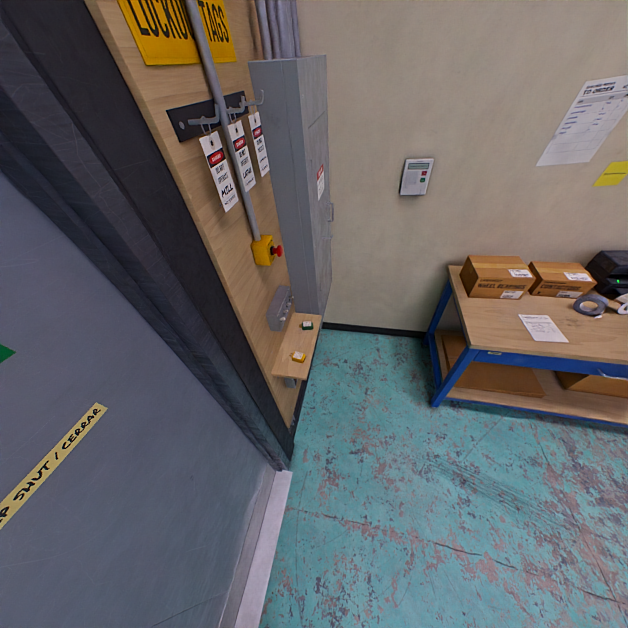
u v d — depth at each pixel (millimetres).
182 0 480
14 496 386
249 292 829
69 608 488
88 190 353
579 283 1399
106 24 364
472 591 1312
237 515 1137
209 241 593
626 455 1701
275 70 701
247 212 742
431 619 1259
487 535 1442
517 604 1289
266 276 960
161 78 442
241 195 719
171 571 741
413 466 1677
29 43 303
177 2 469
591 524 1477
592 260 1541
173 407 661
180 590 796
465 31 1045
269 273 987
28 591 424
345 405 1998
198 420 774
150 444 600
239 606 1297
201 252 589
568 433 1789
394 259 1834
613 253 1472
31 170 336
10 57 288
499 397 1755
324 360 2308
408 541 1431
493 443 1755
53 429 414
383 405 1981
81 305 429
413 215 1576
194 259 567
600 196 1367
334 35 1102
